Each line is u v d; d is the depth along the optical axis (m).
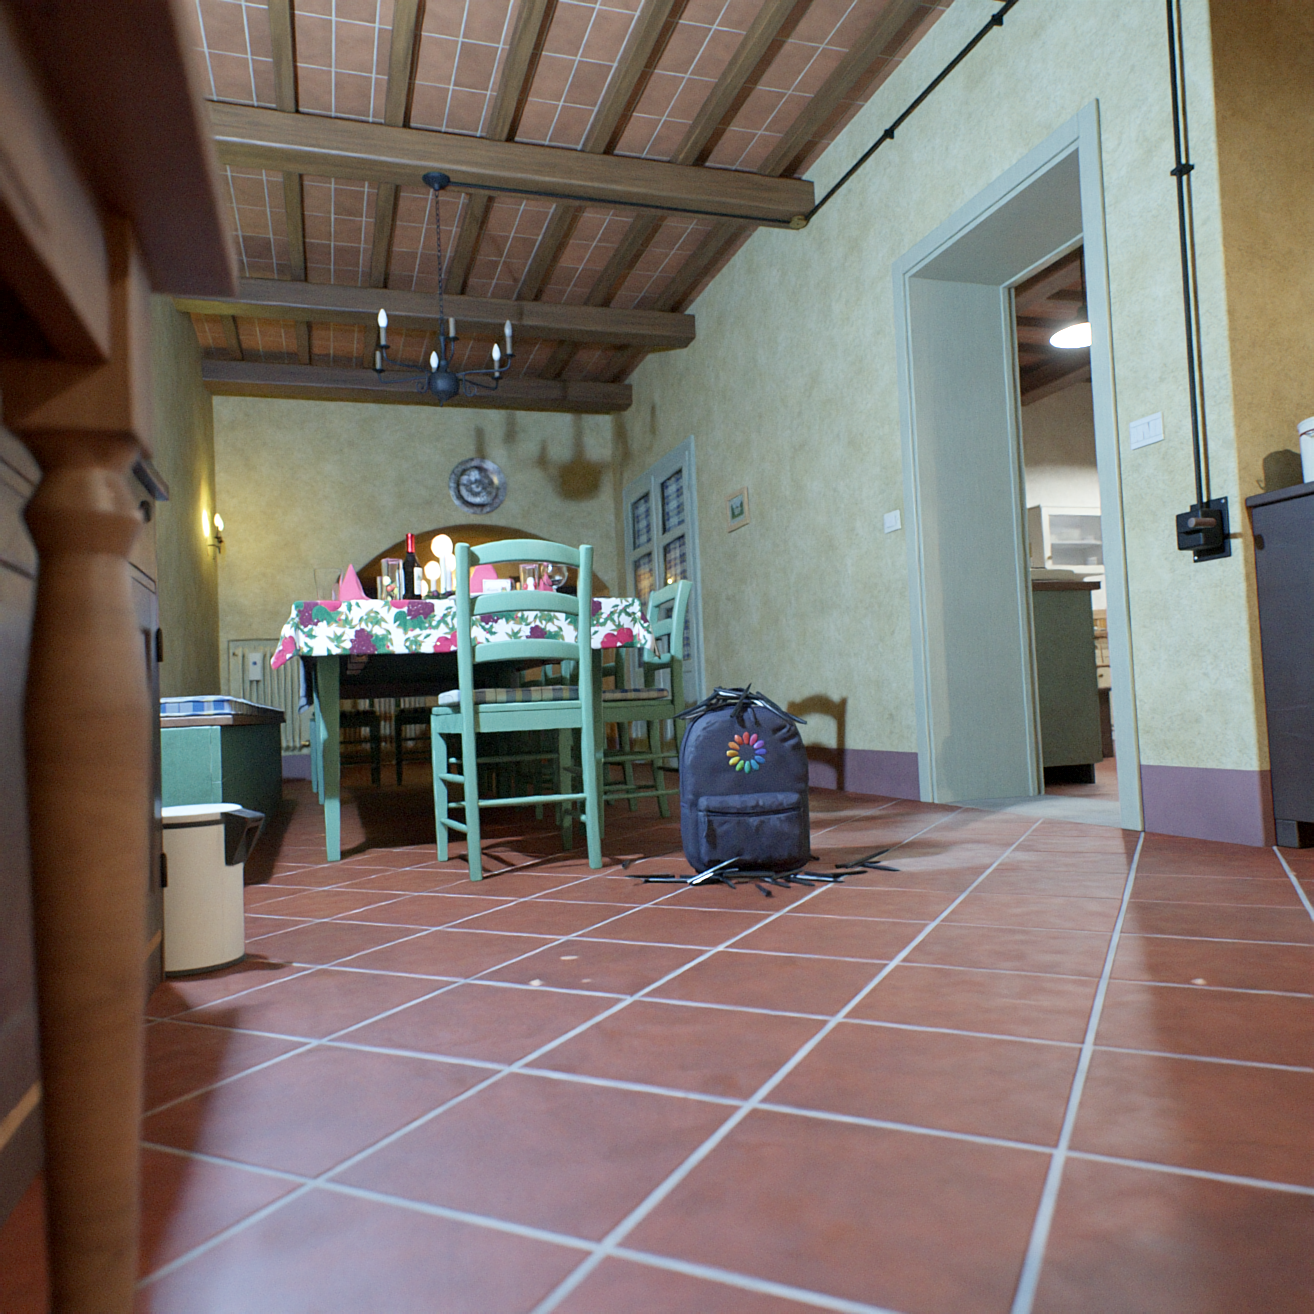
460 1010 1.473
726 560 6.013
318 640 2.852
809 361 4.930
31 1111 0.981
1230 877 2.234
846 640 4.654
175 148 0.541
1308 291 2.771
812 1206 0.860
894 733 4.283
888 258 4.230
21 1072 0.939
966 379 4.150
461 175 4.365
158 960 1.701
